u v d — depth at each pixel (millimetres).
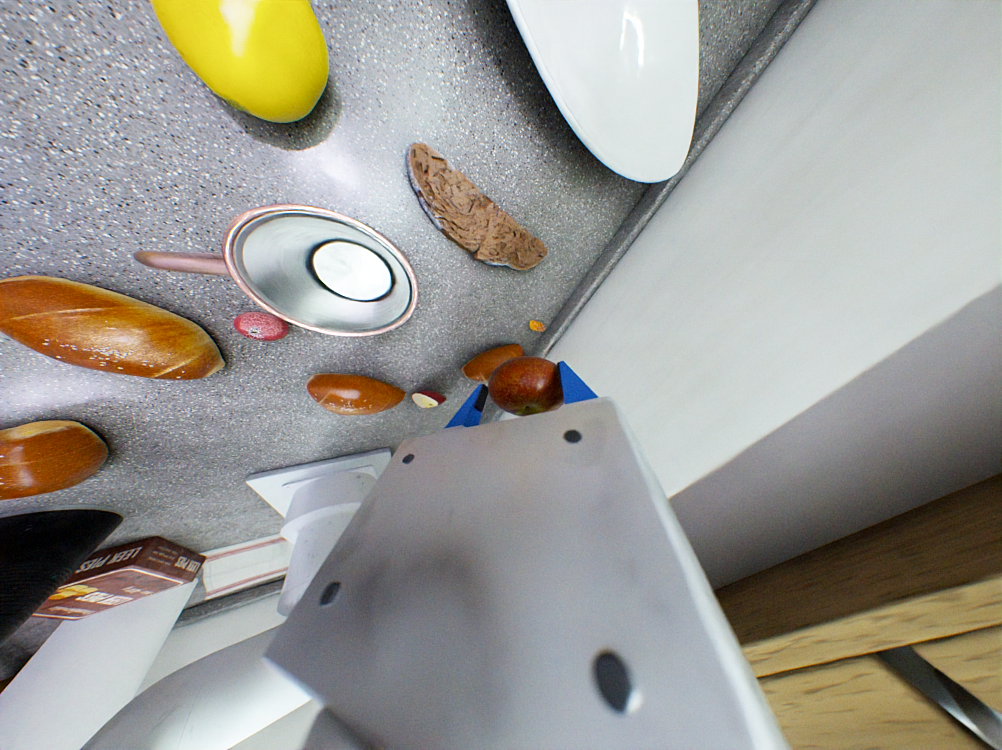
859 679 91
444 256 258
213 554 416
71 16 115
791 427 174
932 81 163
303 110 144
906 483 136
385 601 58
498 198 244
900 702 84
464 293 297
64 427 205
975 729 83
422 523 73
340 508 352
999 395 122
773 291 200
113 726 164
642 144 235
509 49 181
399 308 173
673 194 295
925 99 163
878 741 86
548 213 276
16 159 131
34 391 193
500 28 173
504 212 244
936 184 152
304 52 125
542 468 69
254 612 528
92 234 157
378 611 57
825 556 139
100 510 274
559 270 335
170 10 103
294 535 348
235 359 238
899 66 176
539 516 58
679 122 231
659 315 271
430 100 181
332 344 269
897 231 159
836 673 95
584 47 190
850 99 192
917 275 149
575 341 363
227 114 149
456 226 236
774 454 178
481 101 193
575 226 301
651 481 53
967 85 152
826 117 201
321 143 172
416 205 219
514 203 254
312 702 453
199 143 152
